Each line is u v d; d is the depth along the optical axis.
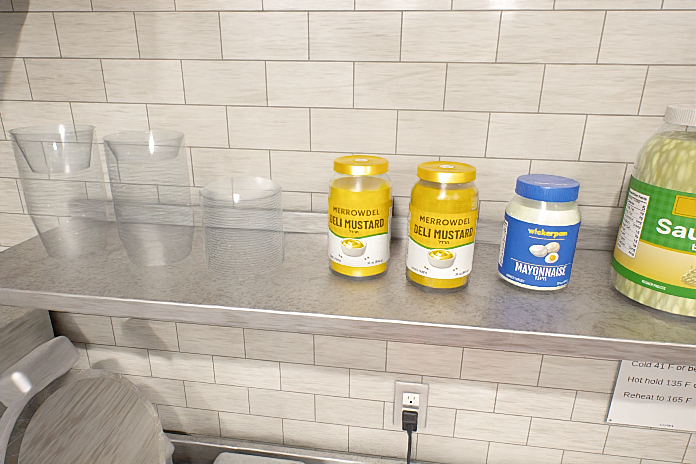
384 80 0.764
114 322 1.013
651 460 0.942
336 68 0.768
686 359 0.536
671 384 0.873
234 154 0.844
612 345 0.543
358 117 0.790
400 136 0.791
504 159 0.780
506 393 0.936
